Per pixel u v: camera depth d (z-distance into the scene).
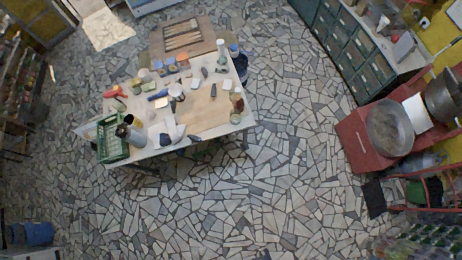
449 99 0.715
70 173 1.892
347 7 1.356
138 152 1.101
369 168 1.310
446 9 0.700
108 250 1.559
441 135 0.874
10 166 2.040
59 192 1.818
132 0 2.301
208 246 1.538
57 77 2.514
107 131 1.173
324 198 1.581
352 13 1.332
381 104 1.293
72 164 1.930
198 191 1.721
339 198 1.561
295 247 1.460
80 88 2.325
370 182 1.556
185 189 1.737
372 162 1.259
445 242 0.730
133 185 1.789
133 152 1.104
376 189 1.522
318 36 2.063
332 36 1.823
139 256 1.532
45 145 2.076
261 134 1.849
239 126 1.097
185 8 2.631
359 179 1.591
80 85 2.346
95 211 1.716
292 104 1.924
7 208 1.774
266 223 1.566
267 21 2.367
